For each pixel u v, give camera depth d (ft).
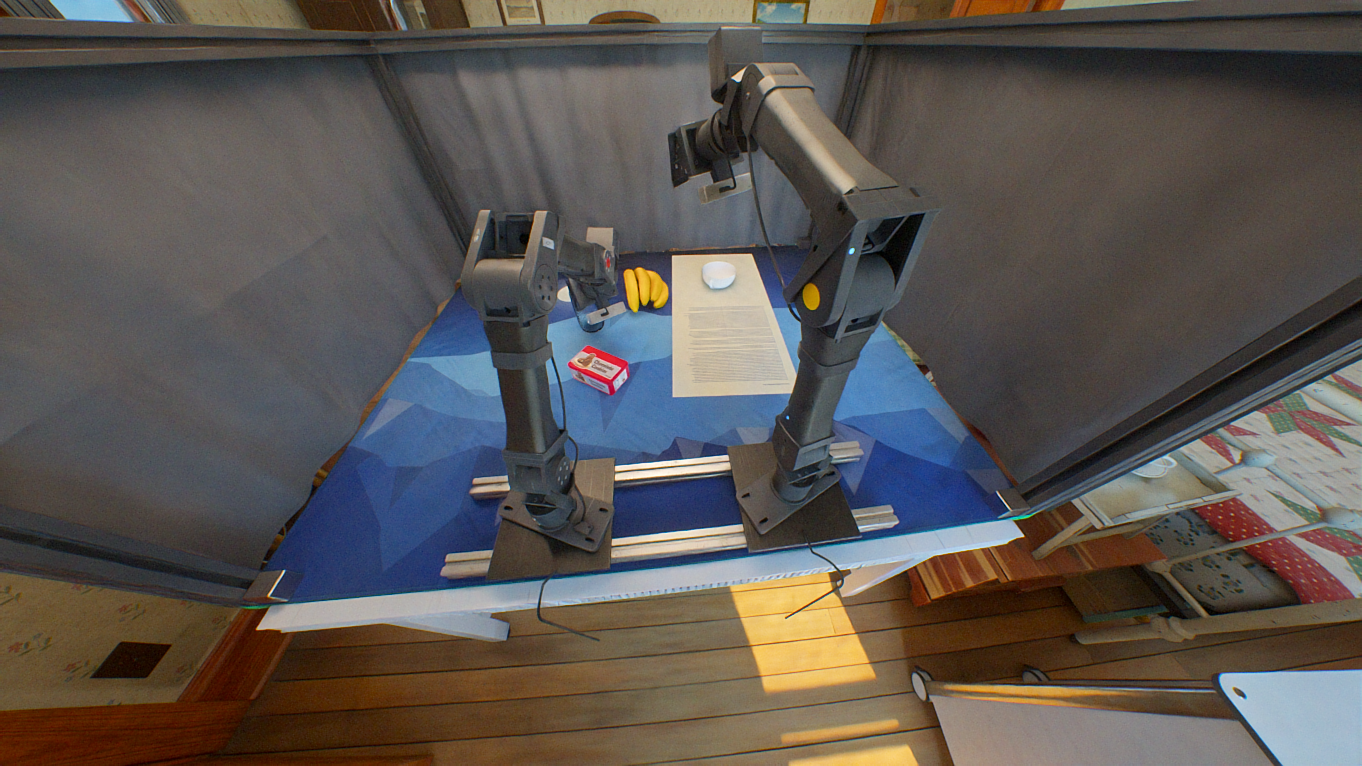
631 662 3.507
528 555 1.607
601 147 3.296
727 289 3.514
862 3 10.322
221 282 1.616
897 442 2.182
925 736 3.076
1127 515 2.096
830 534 1.670
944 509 1.862
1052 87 1.638
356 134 2.438
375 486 1.976
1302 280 0.998
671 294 3.454
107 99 1.275
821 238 0.923
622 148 3.326
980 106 2.002
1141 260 1.380
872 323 1.083
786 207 3.962
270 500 1.739
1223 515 2.640
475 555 1.621
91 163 1.226
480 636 3.171
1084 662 3.424
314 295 2.075
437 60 2.693
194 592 1.312
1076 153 1.564
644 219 3.889
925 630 3.667
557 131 3.170
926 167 2.471
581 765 2.970
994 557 2.770
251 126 1.790
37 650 2.145
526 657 3.530
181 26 1.386
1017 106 1.802
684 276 3.709
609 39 2.604
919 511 1.857
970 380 2.217
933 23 2.081
